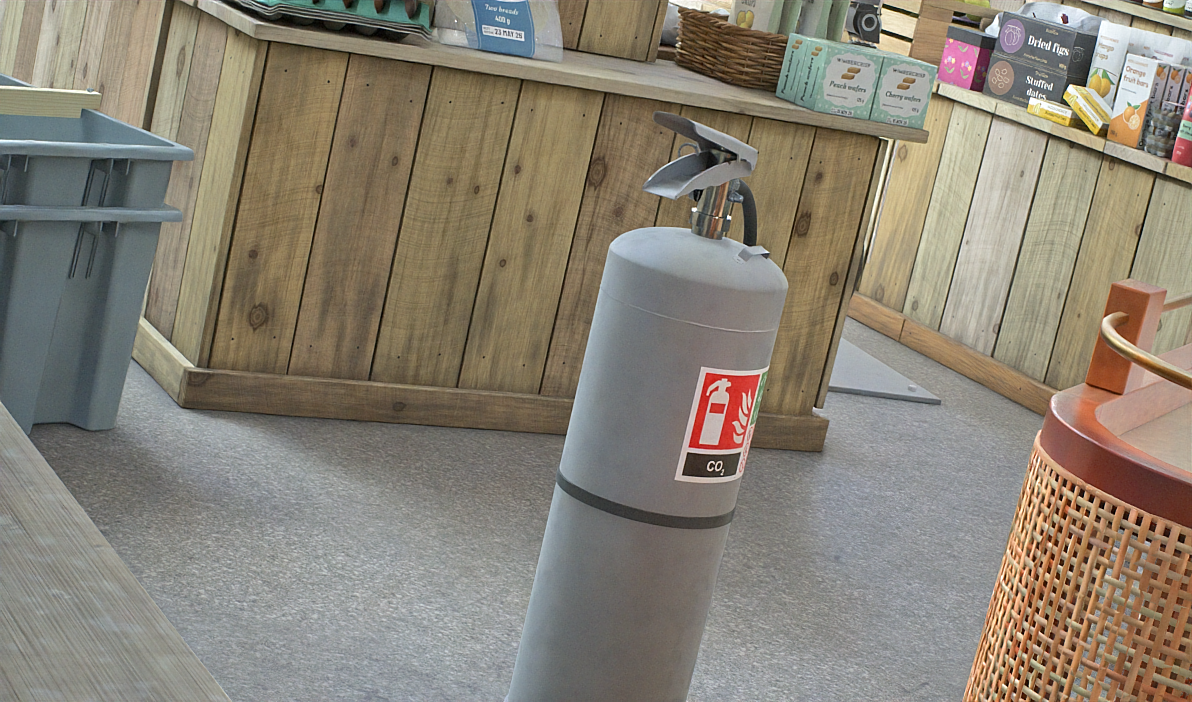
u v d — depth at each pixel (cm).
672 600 245.5
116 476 320.1
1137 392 161.3
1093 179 498.5
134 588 31.0
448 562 316.9
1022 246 517.6
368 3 357.3
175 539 300.4
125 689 27.6
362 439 366.5
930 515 398.7
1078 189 502.6
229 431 354.1
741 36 413.7
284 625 279.4
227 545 302.9
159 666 28.6
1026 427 487.3
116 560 31.9
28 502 33.3
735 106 393.8
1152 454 157.1
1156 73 485.2
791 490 394.6
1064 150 507.4
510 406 389.6
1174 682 136.6
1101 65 512.9
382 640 282.0
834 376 488.2
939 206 544.1
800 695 296.0
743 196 250.4
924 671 316.0
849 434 444.7
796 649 313.5
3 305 318.4
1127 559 138.0
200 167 367.5
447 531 330.2
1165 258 477.4
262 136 355.2
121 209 325.3
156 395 364.2
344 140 362.4
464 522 336.2
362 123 363.0
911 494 410.1
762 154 401.4
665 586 244.5
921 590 353.6
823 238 413.4
